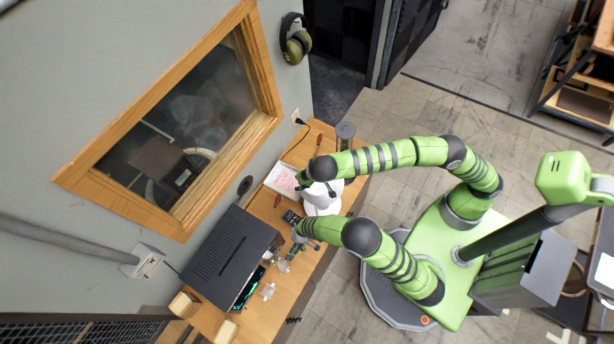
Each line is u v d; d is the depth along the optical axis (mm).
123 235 903
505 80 2907
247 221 1268
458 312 1112
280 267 1351
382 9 2206
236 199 1441
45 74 549
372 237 738
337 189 1214
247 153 1319
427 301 946
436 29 3292
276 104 1326
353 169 798
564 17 3245
